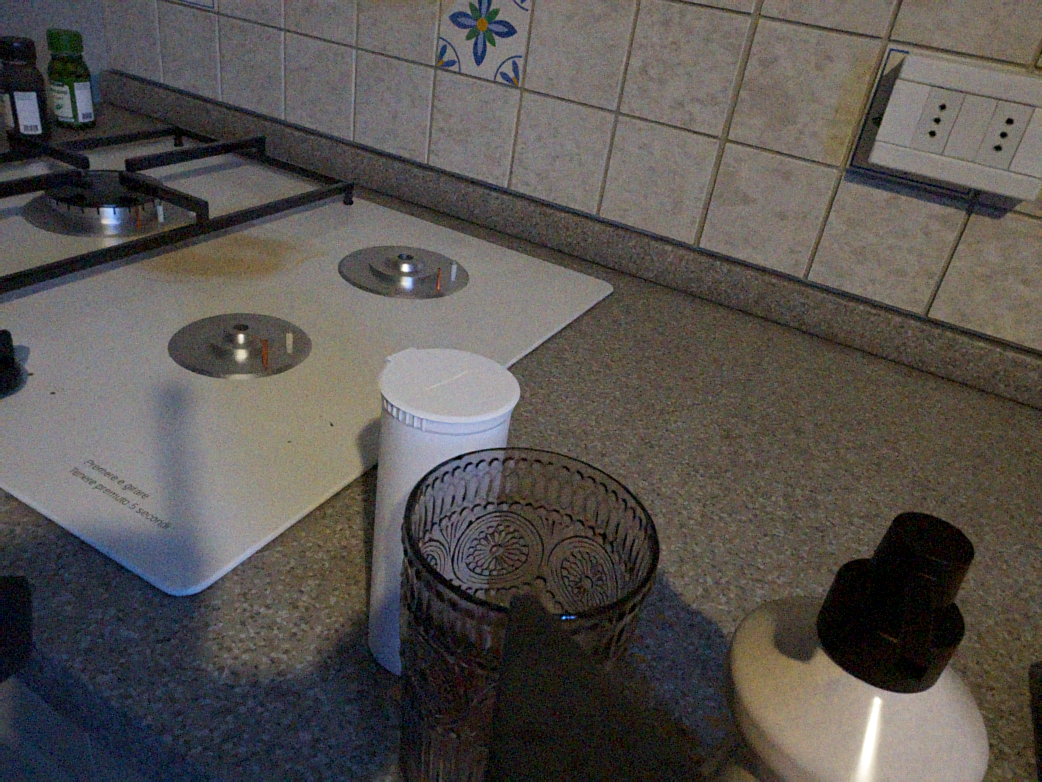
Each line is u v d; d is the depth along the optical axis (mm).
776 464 532
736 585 426
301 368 546
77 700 335
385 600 330
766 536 465
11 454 430
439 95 828
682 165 731
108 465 433
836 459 548
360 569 399
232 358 540
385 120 872
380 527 317
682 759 66
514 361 599
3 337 466
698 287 759
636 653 376
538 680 82
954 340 666
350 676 344
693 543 451
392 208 866
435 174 859
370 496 448
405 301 659
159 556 381
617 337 666
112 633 346
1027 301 636
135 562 376
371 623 348
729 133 700
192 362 529
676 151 729
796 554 454
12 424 452
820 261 703
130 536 390
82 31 1067
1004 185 583
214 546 392
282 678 338
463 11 779
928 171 604
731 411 585
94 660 333
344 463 462
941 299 666
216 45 950
